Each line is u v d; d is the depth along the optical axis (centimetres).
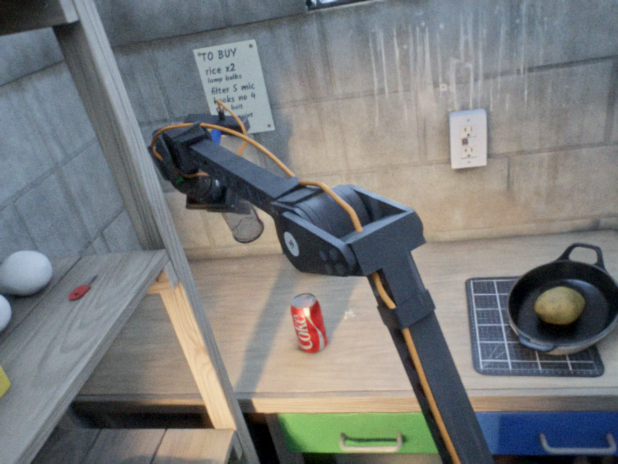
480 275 117.5
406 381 94.3
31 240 100.5
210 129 93.2
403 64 111.1
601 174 117.6
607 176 117.6
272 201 55.4
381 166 124.5
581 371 88.9
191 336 79.2
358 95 116.3
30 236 100.2
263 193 57.7
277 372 102.3
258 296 126.1
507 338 98.7
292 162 127.1
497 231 129.0
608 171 117.0
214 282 135.2
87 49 57.6
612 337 94.6
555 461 156.7
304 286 126.2
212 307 125.6
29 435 44.9
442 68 110.4
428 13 105.1
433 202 127.3
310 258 46.9
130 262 69.0
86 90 60.2
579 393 85.5
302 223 45.9
